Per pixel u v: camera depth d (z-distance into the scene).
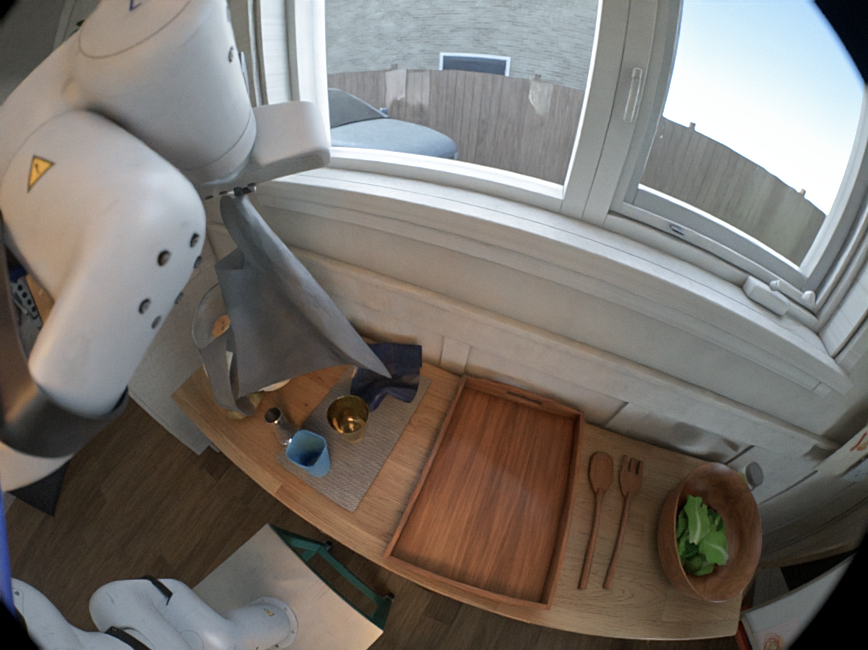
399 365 0.697
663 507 0.380
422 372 0.710
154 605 0.179
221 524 0.985
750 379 0.339
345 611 0.417
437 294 0.593
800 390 0.266
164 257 0.077
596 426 0.592
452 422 0.603
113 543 0.723
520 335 0.553
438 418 0.618
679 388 0.417
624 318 0.433
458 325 0.614
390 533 0.436
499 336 0.580
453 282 0.566
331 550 0.984
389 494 0.492
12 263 0.056
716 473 0.378
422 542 0.419
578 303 0.464
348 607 0.425
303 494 0.477
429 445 0.571
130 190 0.062
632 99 0.275
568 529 0.397
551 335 0.516
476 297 0.562
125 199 0.061
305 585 0.451
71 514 0.715
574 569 0.365
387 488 0.500
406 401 0.631
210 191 0.225
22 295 1.286
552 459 0.533
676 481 0.457
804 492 0.310
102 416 0.065
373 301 0.694
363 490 0.490
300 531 1.033
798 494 0.330
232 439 0.542
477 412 0.622
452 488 0.496
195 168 0.144
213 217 0.844
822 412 0.233
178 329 0.921
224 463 1.216
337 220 0.604
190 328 0.974
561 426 0.589
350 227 0.600
